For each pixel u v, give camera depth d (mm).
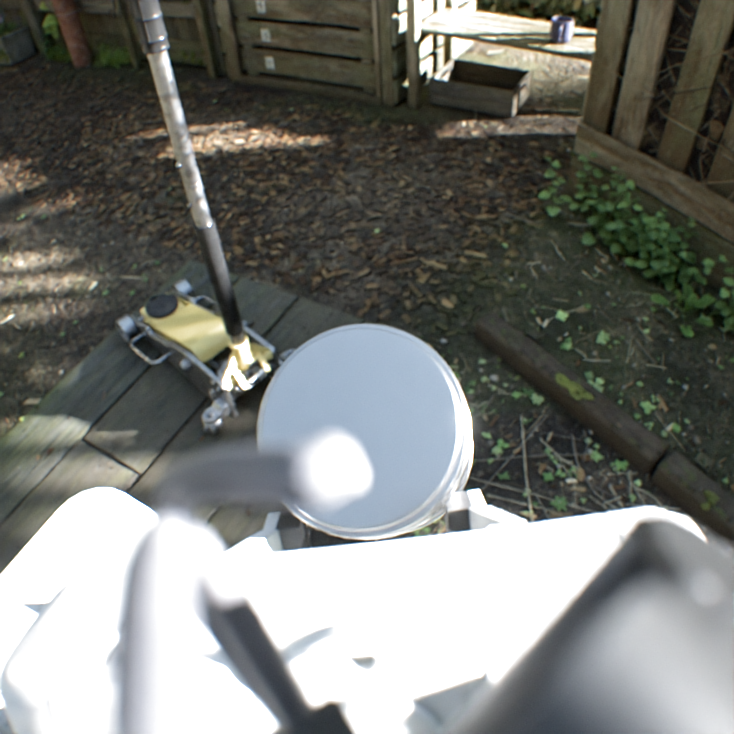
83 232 2177
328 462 53
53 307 1904
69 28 3241
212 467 62
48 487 1451
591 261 1897
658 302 1693
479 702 61
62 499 1427
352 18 2466
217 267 1218
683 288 1711
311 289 1873
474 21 2451
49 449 1525
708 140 1536
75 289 1959
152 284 1949
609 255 1911
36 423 1591
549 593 151
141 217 2227
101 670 126
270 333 1759
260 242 2056
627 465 1402
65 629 153
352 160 2392
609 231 1901
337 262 1963
